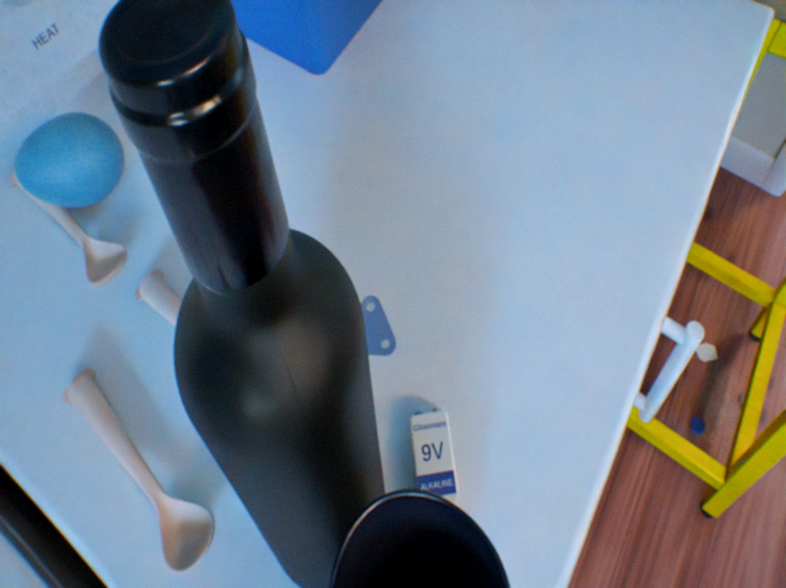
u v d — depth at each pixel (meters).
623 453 1.333
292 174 0.493
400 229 0.464
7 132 0.502
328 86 0.544
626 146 0.503
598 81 0.542
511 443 0.380
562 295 0.433
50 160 0.431
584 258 0.448
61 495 0.369
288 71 0.555
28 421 0.392
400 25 0.585
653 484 1.299
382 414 0.391
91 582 0.461
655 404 0.846
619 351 0.411
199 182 0.137
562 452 0.377
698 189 0.479
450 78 0.547
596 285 0.437
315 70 0.543
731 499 1.171
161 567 0.348
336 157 0.502
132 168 0.499
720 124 0.513
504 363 0.407
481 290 0.436
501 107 0.528
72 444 0.384
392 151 0.504
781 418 0.989
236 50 0.129
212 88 0.125
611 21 0.582
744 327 1.481
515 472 0.371
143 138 0.128
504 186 0.484
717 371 1.425
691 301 1.519
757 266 1.568
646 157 0.496
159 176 0.138
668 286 0.436
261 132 0.147
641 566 1.219
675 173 0.487
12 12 0.491
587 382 0.400
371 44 0.572
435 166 0.495
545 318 0.424
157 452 0.381
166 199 0.143
